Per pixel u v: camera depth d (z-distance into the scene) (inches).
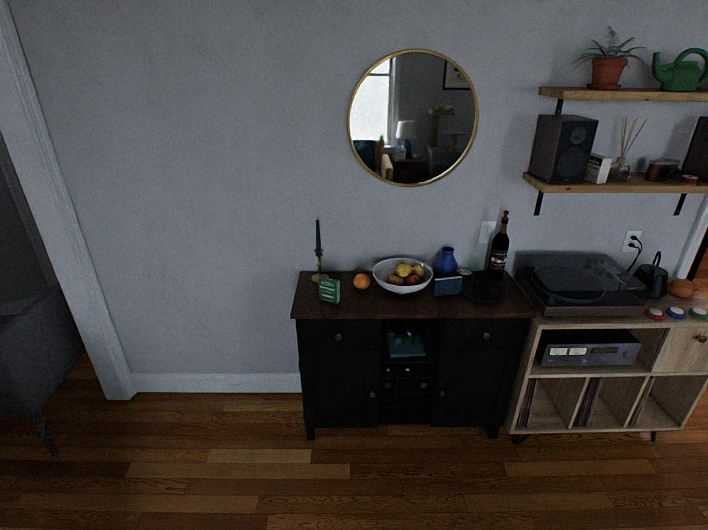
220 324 85.22
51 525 66.21
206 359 89.77
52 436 82.43
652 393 83.66
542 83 63.13
